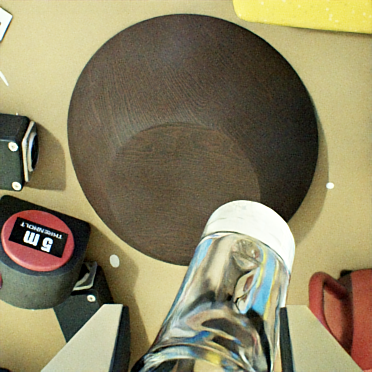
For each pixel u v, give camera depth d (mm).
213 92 472
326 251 579
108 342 223
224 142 476
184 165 488
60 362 215
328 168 539
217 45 479
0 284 539
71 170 564
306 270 591
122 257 604
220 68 475
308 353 217
